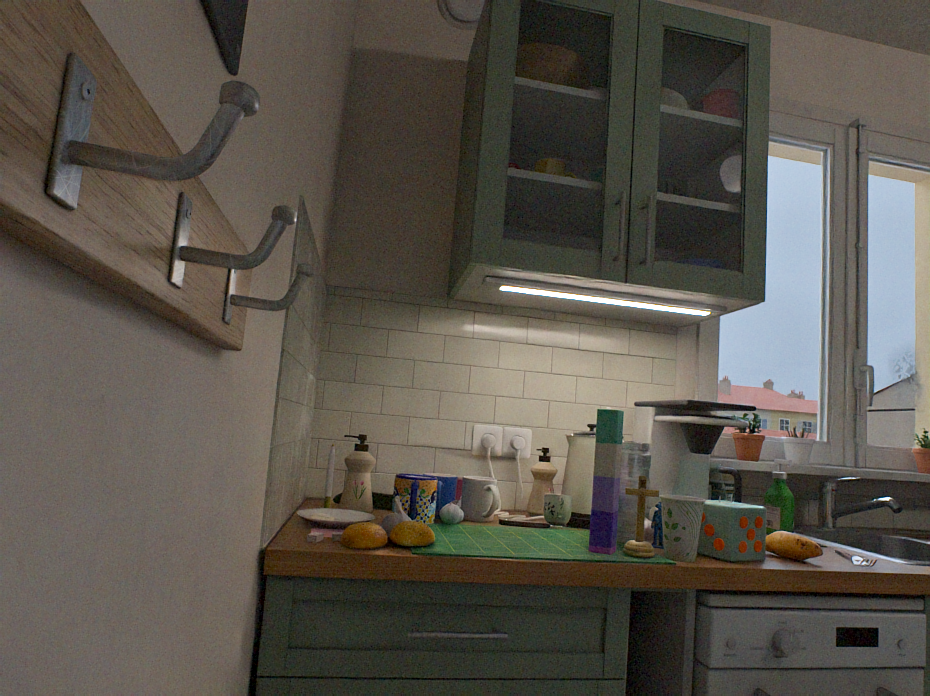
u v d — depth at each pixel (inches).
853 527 68.92
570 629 38.39
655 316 62.53
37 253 9.22
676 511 40.38
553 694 37.48
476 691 36.61
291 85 29.61
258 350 28.27
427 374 61.01
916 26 72.63
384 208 62.01
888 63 76.24
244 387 25.89
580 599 38.38
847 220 71.78
